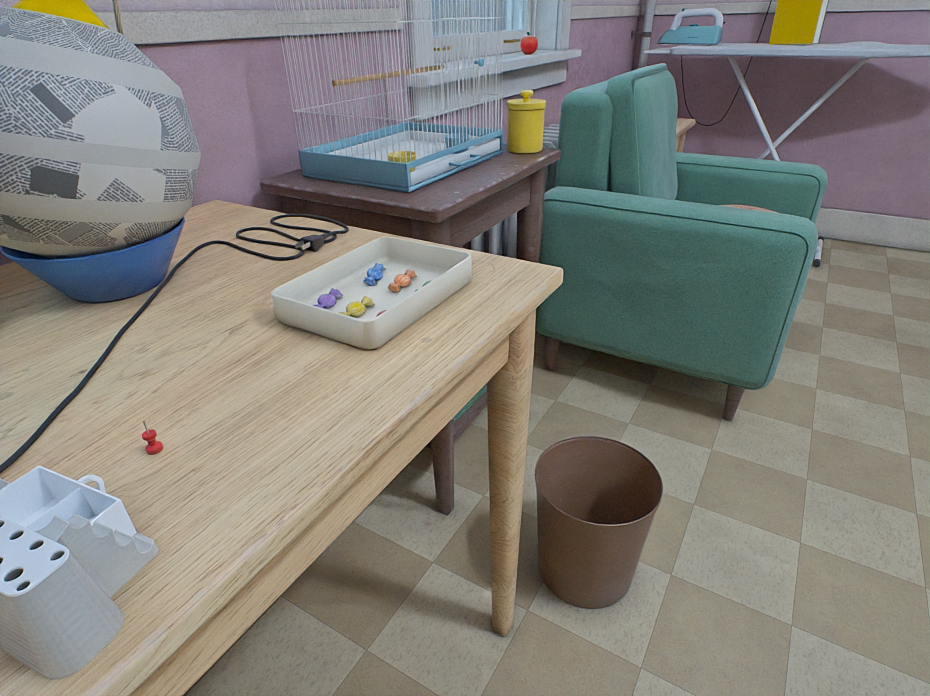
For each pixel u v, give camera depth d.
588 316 1.633
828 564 1.195
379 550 1.251
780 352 1.427
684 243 1.393
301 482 0.391
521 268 0.708
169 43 0.903
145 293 0.667
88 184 0.529
